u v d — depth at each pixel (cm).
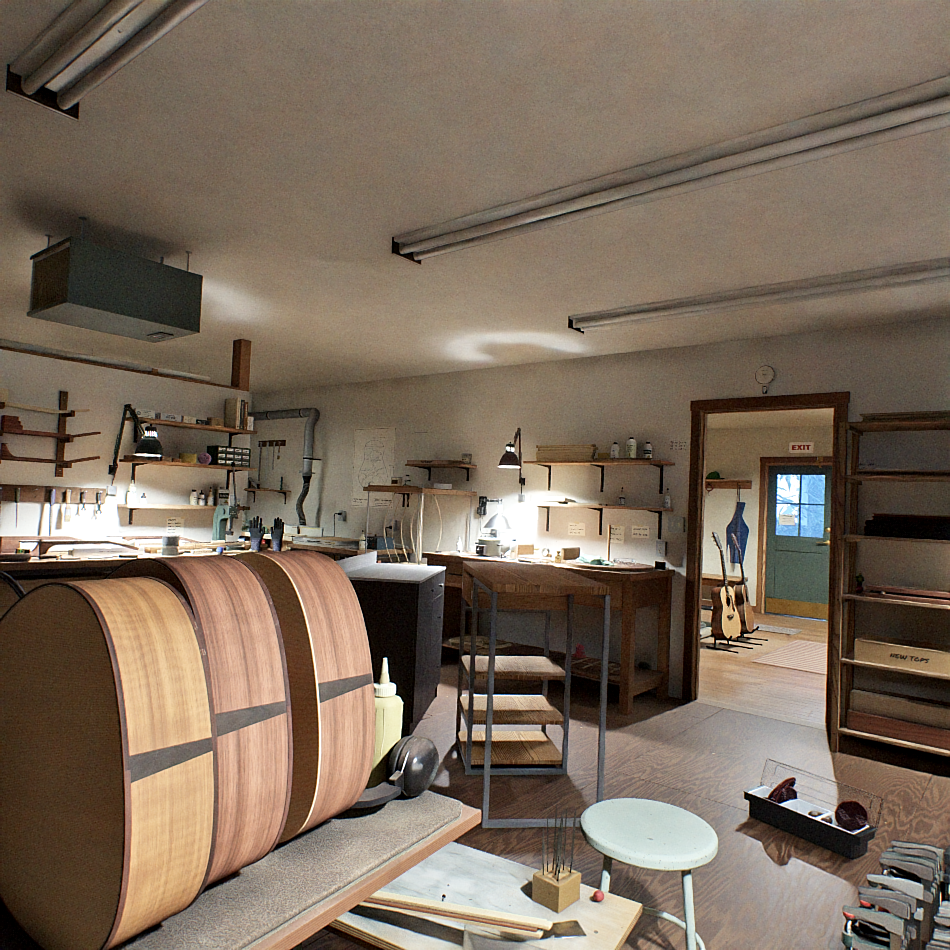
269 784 83.8
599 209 266.2
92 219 314.0
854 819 281.4
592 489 545.5
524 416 589.8
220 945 75.3
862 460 429.3
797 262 329.3
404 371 652.1
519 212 281.8
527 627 576.8
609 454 530.2
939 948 128.0
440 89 203.4
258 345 565.5
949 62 181.8
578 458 538.0
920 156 229.1
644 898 237.3
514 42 181.3
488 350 547.2
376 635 386.6
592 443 547.7
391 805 111.6
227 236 327.6
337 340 535.1
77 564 385.9
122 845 66.9
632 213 282.8
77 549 405.5
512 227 292.1
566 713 344.8
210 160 253.2
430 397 658.7
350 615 102.0
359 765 99.3
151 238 334.6
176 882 72.1
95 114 225.3
